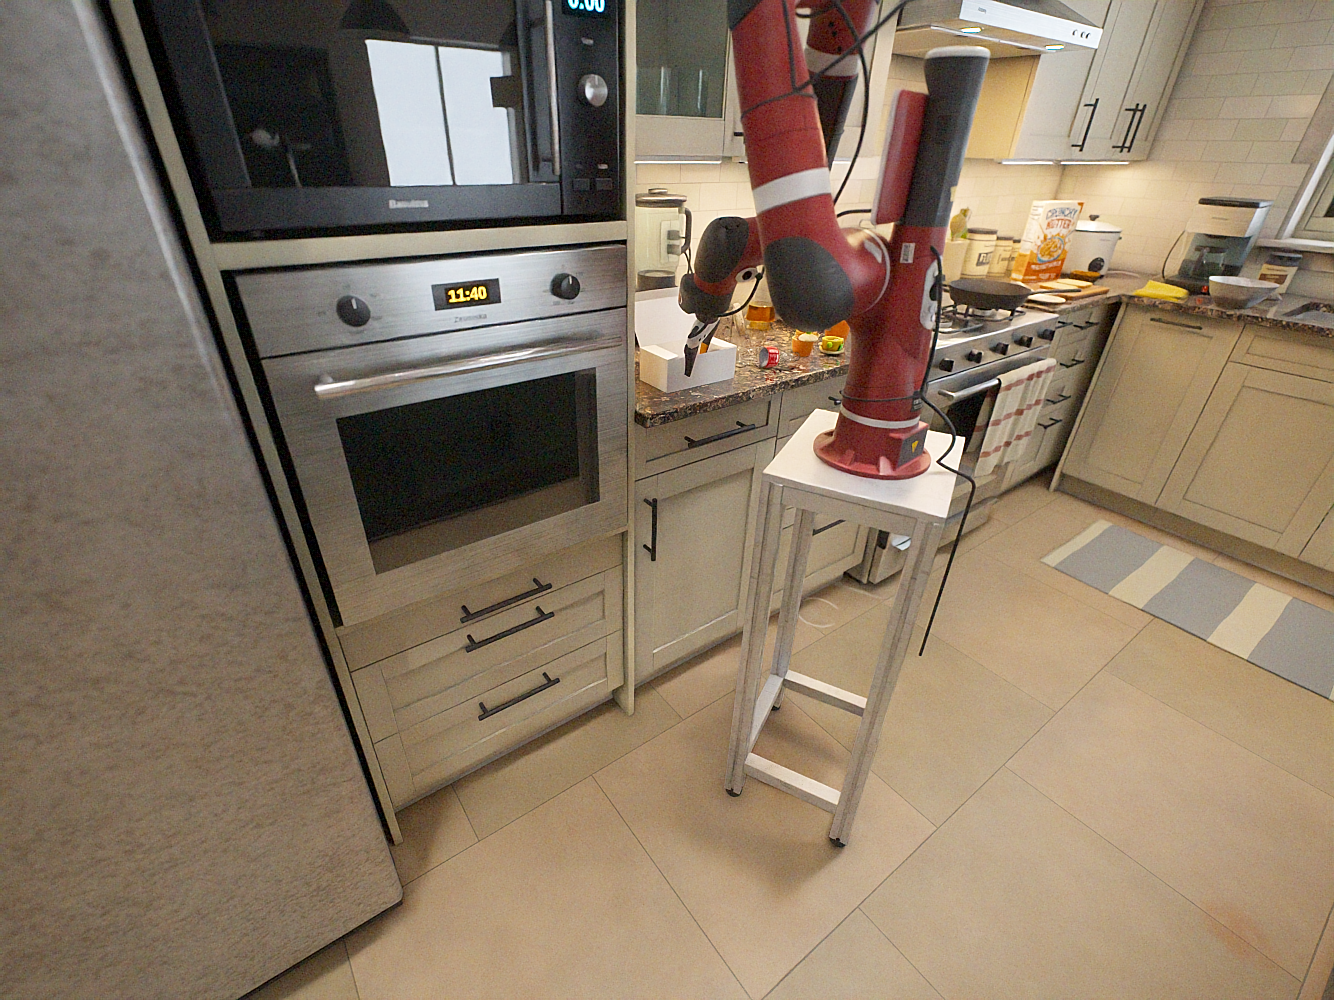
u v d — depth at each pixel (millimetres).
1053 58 2048
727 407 1456
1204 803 1535
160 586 718
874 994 1175
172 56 675
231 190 751
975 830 1462
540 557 1296
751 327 1855
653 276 1592
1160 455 2528
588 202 1024
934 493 1019
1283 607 2201
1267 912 1317
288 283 814
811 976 1199
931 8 1518
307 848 1010
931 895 1333
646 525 1463
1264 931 1284
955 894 1336
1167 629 2094
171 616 739
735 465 1564
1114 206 2880
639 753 1628
